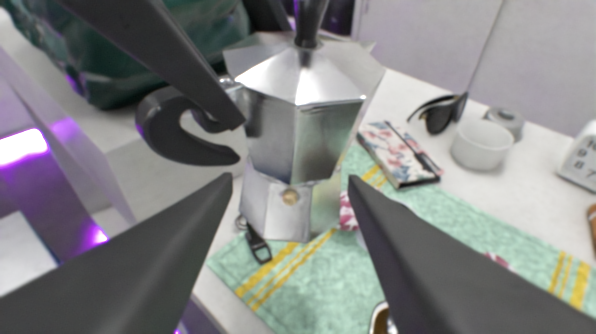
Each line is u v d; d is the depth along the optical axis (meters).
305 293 0.377
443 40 1.449
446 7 1.377
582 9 1.111
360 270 0.401
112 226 1.313
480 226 0.459
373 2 1.588
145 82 0.356
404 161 0.530
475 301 0.061
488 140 0.589
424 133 0.630
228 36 0.382
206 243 0.101
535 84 1.307
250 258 0.408
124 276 0.066
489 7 1.273
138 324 0.057
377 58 1.720
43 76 0.458
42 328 0.052
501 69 1.364
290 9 2.001
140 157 0.375
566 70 1.218
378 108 0.692
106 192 0.494
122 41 0.109
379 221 0.098
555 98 1.283
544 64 1.256
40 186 1.632
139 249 0.077
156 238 0.082
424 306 0.063
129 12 0.103
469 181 0.533
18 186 1.627
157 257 0.074
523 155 0.589
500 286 0.066
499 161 0.546
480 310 0.059
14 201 1.555
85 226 1.461
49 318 0.054
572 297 0.385
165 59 0.124
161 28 0.113
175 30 0.119
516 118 0.616
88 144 0.386
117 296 0.060
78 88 0.381
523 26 1.244
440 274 0.070
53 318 0.054
